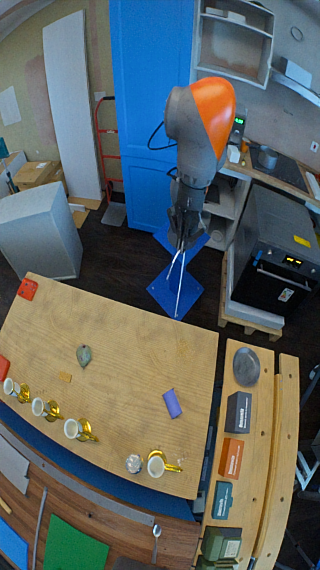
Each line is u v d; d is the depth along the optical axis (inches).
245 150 57.57
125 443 28.27
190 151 14.72
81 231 90.63
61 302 38.94
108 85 63.44
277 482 23.86
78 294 39.83
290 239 44.40
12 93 64.42
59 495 19.84
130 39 34.84
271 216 47.82
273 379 31.76
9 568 20.28
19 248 62.61
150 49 36.41
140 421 29.86
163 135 54.18
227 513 21.57
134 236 88.92
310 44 26.47
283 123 55.33
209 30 41.08
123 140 57.94
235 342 34.99
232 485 23.45
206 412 30.51
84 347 32.83
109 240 87.85
